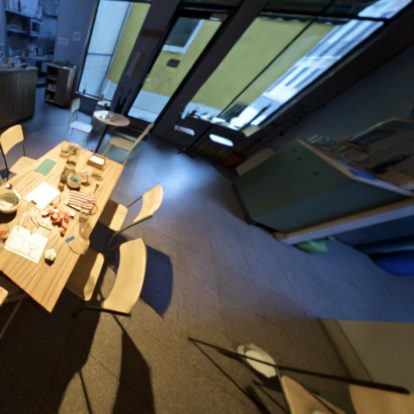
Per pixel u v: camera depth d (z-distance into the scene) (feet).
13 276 2.052
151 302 4.185
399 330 3.455
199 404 3.040
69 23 11.253
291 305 4.595
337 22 8.357
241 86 13.269
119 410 2.869
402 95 5.429
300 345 3.928
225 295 4.558
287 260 5.715
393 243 5.874
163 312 4.057
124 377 3.166
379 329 3.649
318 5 8.337
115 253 5.051
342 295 5.021
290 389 2.302
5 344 3.282
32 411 2.743
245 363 3.553
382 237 6.033
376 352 3.542
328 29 10.010
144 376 3.211
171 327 3.852
